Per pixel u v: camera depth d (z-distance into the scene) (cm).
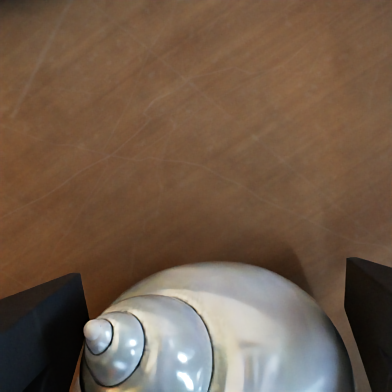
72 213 11.8
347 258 10.3
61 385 9.5
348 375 9.2
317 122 10.7
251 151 11.0
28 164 11.7
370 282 9.1
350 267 10.1
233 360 8.6
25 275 12.2
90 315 12.1
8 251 12.2
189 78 10.9
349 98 10.5
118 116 11.3
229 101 10.9
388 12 10.1
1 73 11.5
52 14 11.1
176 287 9.6
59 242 11.9
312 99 10.6
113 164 11.4
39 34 11.2
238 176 11.1
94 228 11.7
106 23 11.0
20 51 11.3
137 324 8.5
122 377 8.4
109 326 8.4
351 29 10.3
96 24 11.0
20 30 11.3
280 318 9.1
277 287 9.7
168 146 11.2
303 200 11.0
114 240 11.7
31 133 11.6
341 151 10.7
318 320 9.4
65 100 11.4
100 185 11.6
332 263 11.1
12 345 7.9
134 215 11.6
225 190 11.2
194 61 10.8
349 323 10.5
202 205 11.3
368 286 9.2
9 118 11.6
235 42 10.7
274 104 10.7
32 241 12.0
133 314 8.7
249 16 10.5
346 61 10.4
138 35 10.9
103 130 11.4
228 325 8.9
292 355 8.7
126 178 11.4
